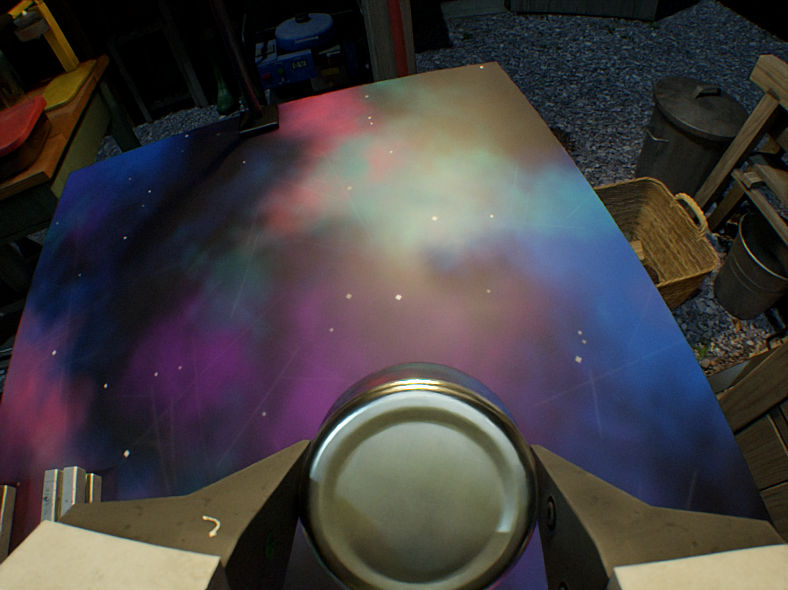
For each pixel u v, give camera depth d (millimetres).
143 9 1819
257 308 467
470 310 437
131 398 425
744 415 510
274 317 459
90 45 1810
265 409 405
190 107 2272
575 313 422
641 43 2215
